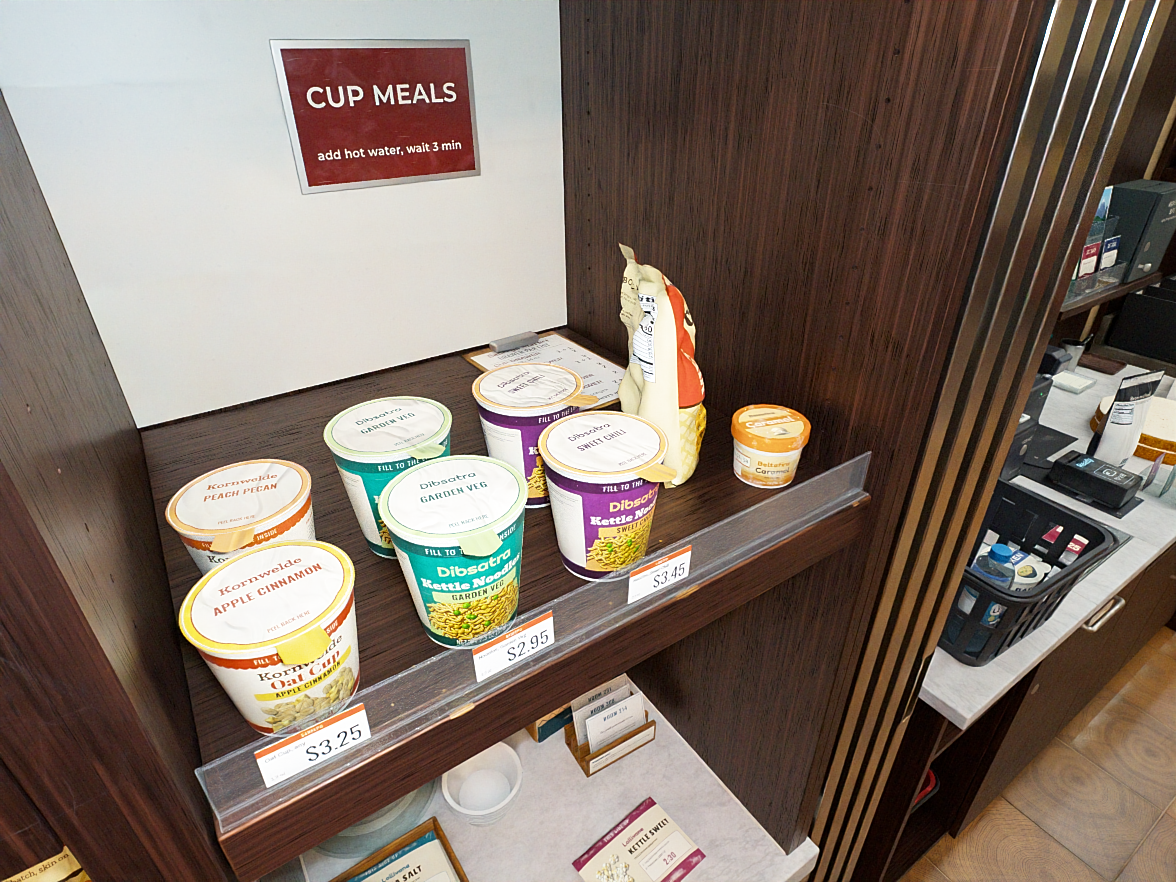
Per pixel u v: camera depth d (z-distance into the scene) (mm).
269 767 364
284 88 675
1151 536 1400
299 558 419
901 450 595
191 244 690
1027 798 1836
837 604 704
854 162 543
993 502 1247
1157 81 1776
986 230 544
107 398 568
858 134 533
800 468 664
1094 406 1906
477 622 452
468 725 431
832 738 822
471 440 716
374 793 408
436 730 416
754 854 929
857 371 599
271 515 458
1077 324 2180
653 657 1086
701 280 734
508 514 421
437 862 895
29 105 580
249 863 374
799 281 624
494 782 999
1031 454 1677
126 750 291
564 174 896
